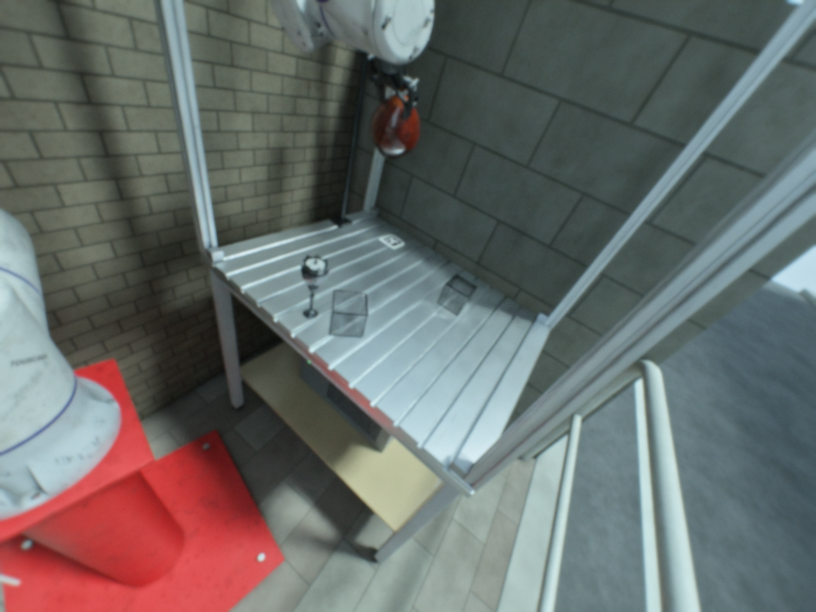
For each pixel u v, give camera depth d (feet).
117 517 1.857
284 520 3.380
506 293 3.900
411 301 2.875
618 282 3.174
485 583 3.484
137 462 1.507
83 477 1.409
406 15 1.250
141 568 2.434
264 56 2.623
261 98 2.793
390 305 2.742
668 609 1.473
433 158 3.643
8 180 1.840
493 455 1.516
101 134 2.061
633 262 3.028
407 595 3.213
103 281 2.549
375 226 3.802
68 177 2.043
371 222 3.847
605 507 5.030
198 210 2.254
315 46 1.571
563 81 2.718
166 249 2.830
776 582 4.924
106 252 2.454
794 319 16.079
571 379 1.111
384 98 2.520
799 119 2.140
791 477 6.885
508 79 2.923
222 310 2.916
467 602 3.313
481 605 3.328
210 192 2.878
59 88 1.809
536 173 3.140
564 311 3.073
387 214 4.348
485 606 3.332
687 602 1.471
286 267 2.715
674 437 6.746
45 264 2.188
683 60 2.302
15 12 1.560
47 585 2.568
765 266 2.547
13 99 1.698
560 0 2.509
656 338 0.903
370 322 2.506
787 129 2.186
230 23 2.307
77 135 1.972
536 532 4.055
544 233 3.349
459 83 3.157
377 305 2.695
